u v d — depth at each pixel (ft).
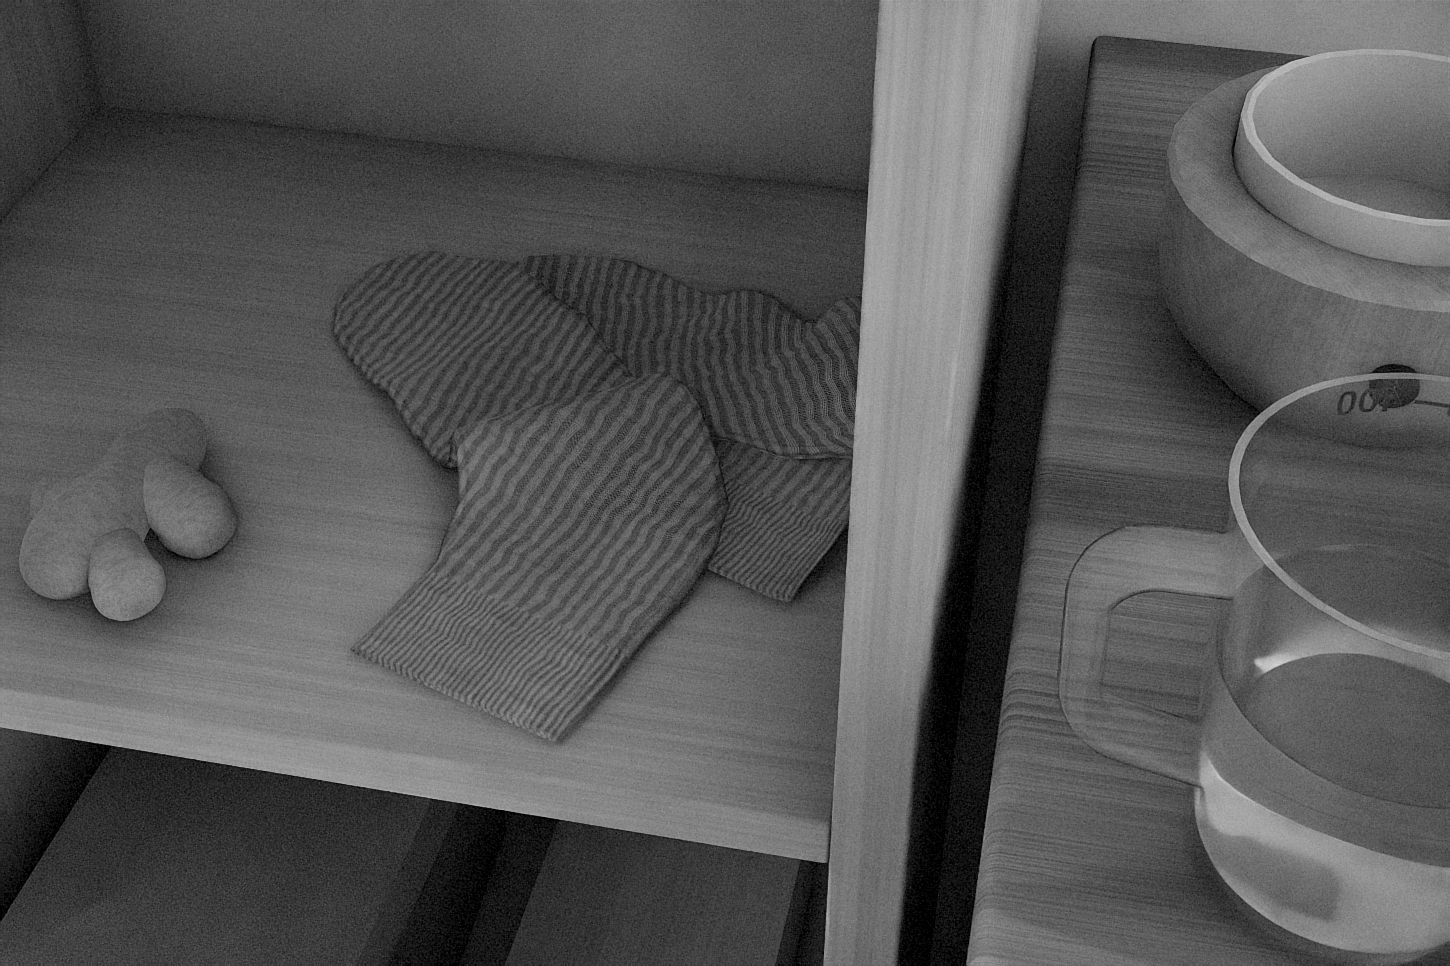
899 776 1.745
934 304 1.410
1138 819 1.500
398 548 2.093
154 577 1.960
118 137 2.717
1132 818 1.501
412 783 1.899
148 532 2.111
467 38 2.593
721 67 2.544
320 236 2.536
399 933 2.725
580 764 1.868
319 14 2.615
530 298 2.383
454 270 2.451
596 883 2.985
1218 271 1.757
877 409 1.483
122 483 2.038
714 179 2.639
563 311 2.332
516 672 1.938
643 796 1.842
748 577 2.041
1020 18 1.767
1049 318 2.787
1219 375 1.864
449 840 2.935
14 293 2.440
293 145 2.702
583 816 1.878
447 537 2.076
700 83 2.565
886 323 1.430
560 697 1.913
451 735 1.895
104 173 2.648
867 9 2.449
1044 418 1.871
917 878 2.209
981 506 2.823
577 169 2.657
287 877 2.683
